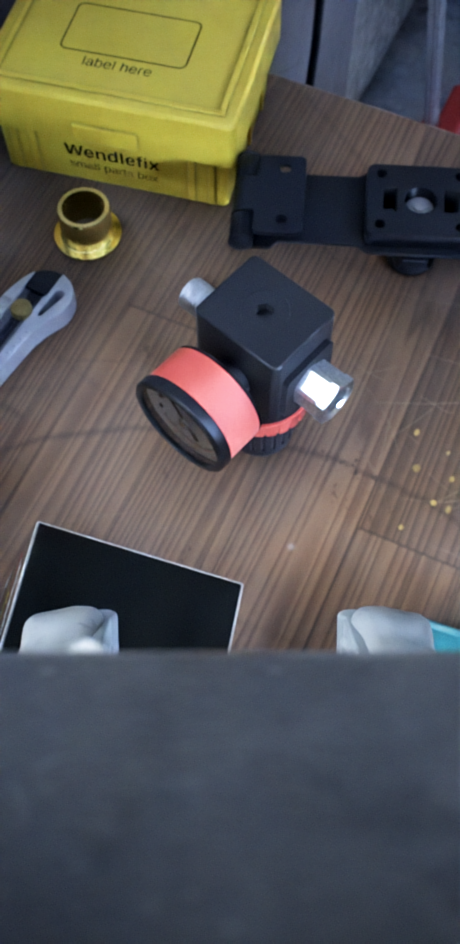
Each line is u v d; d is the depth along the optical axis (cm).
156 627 34.2
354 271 48.8
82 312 47.8
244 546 42.5
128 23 48.2
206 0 48.9
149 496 43.6
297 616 41.2
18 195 51.0
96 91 46.0
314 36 95.3
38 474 44.1
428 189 45.4
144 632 34.0
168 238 49.8
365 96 183.3
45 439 44.8
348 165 51.8
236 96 46.0
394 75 185.7
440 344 47.0
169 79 46.5
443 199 45.1
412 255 45.1
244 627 41.0
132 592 34.4
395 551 42.4
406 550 42.4
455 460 44.3
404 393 45.8
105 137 47.3
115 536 42.8
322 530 42.8
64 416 45.3
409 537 42.7
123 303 48.1
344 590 41.7
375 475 44.0
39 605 33.2
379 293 48.3
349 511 43.2
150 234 49.9
